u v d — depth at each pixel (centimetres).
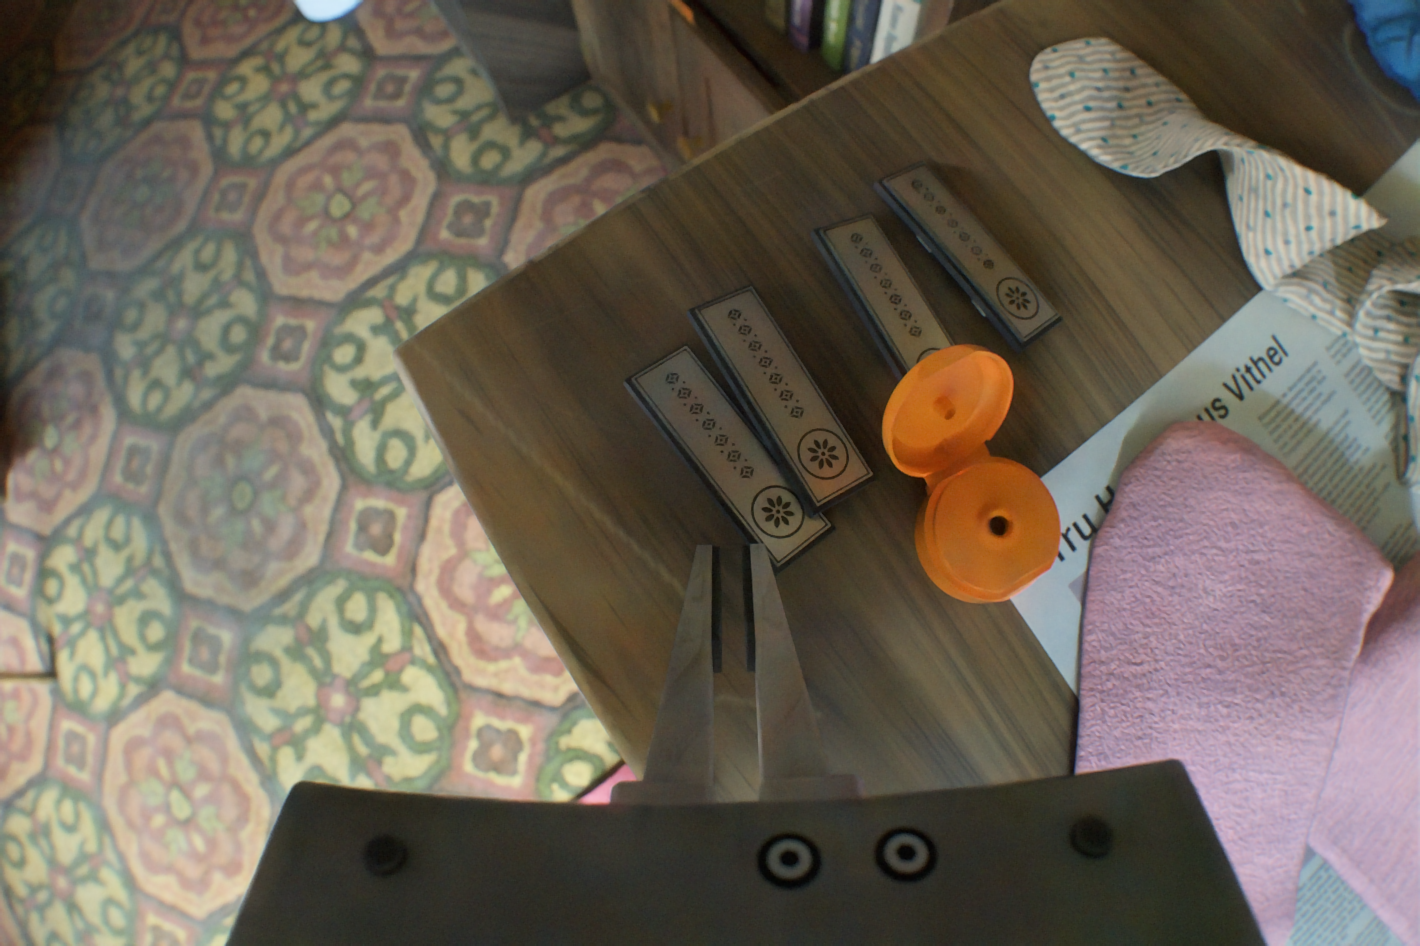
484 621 96.4
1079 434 23.4
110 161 120.0
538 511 23.5
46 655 96.3
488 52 98.8
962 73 27.1
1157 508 21.7
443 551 98.8
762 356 23.7
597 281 25.3
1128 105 26.1
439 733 92.9
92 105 124.7
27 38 134.1
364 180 114.2
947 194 25.1
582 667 22.3
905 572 22.6
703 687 14.4
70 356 109.4
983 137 26.3
